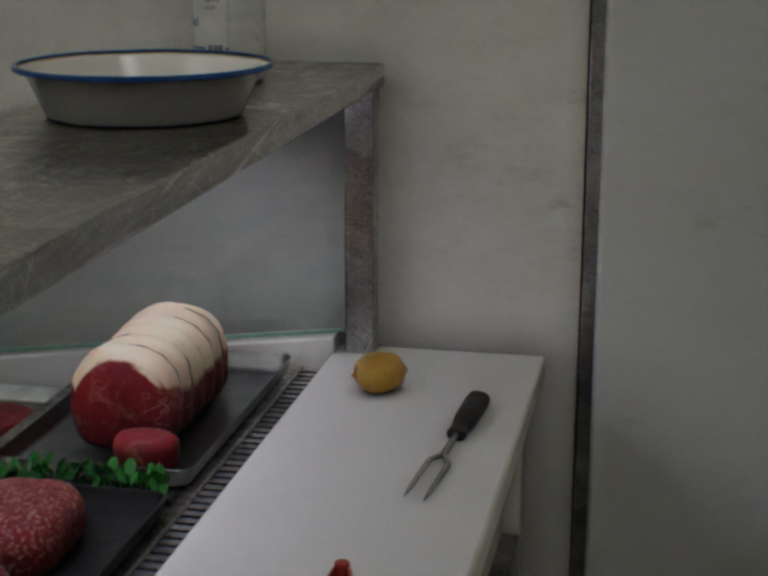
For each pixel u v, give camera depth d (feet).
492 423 5.044
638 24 5.244
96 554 4.123
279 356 5.724
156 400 4.814
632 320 5.505
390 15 5.655
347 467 4.653
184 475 4.575
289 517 4.278
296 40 5.747
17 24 5.948
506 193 5.735
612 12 5.251
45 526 3.970
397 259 5.882
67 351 6.032
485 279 5.833
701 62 5.234
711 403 5.524
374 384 5.274
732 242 5.366
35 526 3.947
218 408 5.317
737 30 5.184
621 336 5.528
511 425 5.026
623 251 5.450
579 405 5.864
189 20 5.809
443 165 5.756
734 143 5.280
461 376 5.534
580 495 5.953
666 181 5.358
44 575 3.993
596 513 5.714
